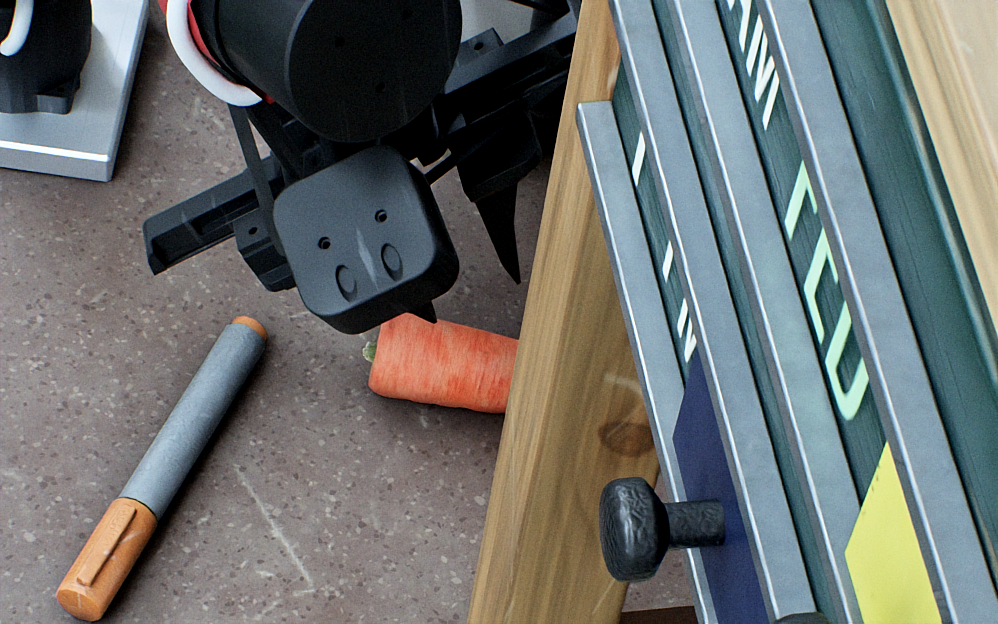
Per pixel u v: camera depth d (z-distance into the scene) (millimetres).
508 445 865
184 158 1143
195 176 1138
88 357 1081
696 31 592
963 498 470
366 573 1039
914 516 471
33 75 1111
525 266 1130
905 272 493
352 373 1090
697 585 617
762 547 566
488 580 916
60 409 1066
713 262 607
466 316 1112
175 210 983
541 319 801
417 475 1066
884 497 492
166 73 1168
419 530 1052
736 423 583
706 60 587
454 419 1083
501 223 998
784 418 540
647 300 661
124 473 1052
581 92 729
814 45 526
